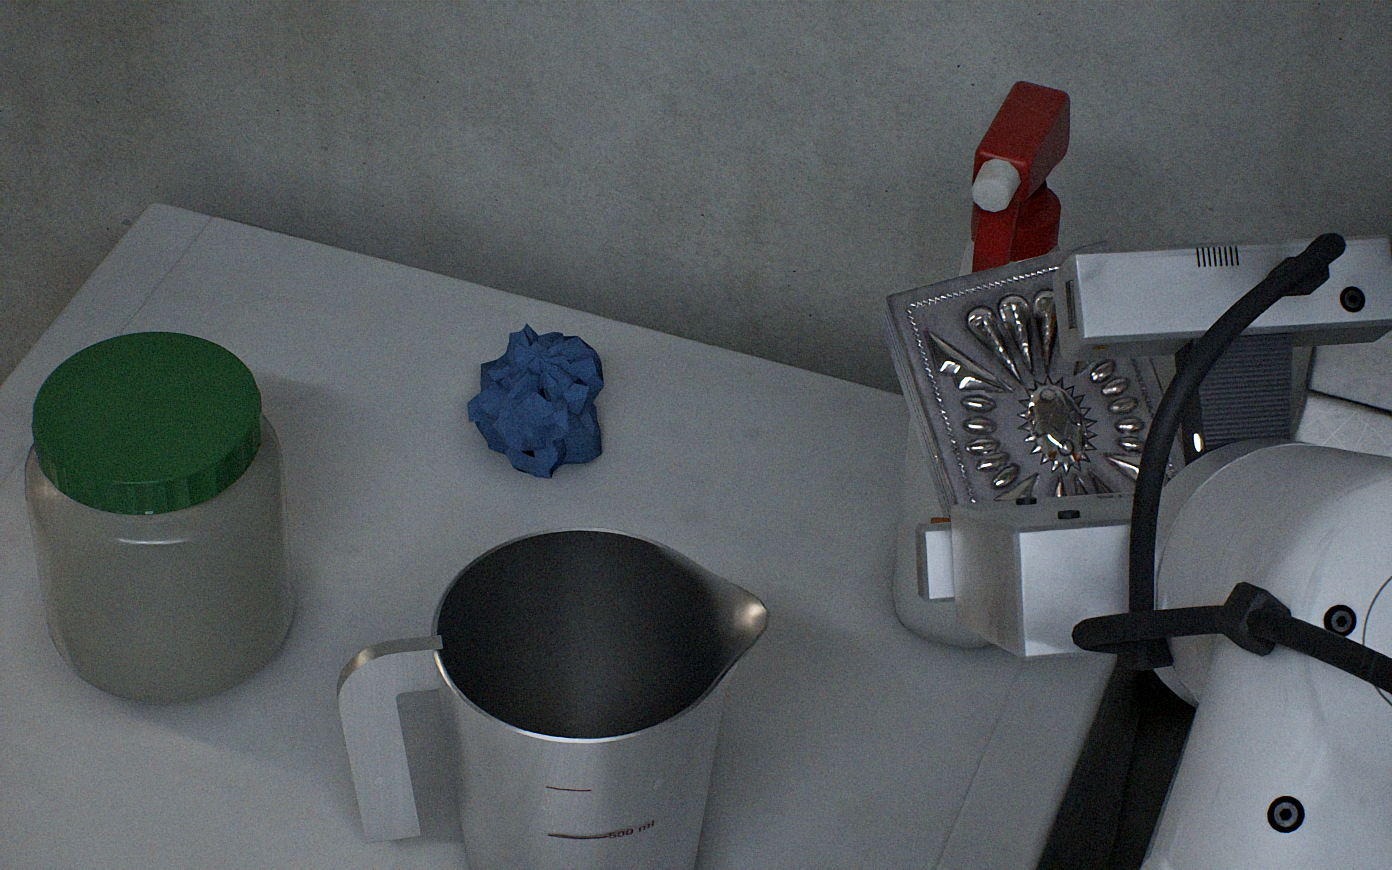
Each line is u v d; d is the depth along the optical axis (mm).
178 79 1546
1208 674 699
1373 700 657
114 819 1251
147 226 1544
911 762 1291
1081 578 799
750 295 1504
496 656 1215
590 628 1225
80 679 1309
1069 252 1020
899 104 1397
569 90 1461
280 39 1504
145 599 1347
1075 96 1359
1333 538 659
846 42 1385
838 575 1373
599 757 1119
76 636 1328
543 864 1171
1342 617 655
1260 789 663
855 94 1403
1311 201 1349
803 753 1293
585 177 1493
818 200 1450
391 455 1422
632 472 1419
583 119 1469
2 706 1295
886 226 1446
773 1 1385
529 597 1208
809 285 1486
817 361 1516
